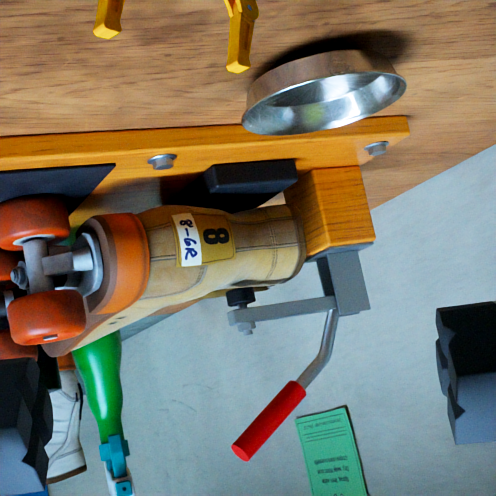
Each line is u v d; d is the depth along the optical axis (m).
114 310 0.786
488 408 0.158
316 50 0.612
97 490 2.209
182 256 0.746
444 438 1.109
